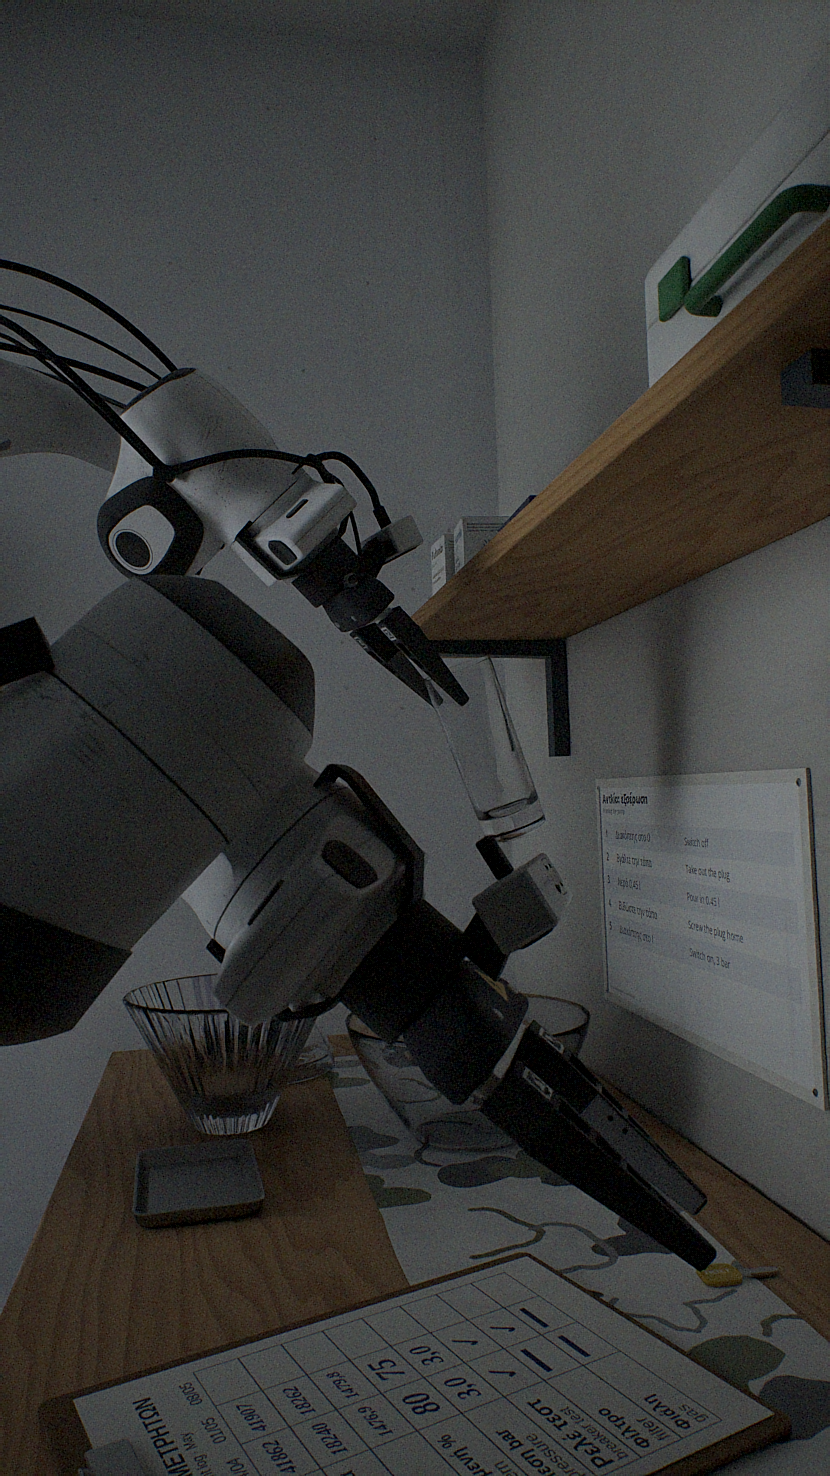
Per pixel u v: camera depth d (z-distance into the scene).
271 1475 0.483
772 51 0.766
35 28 1.446
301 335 1.488
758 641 0.804
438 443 1.515
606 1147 0.395
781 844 0.769
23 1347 0.614
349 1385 0.553
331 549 0.838
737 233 0.476
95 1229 0.780
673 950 0.957
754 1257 0.699
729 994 0.853
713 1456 0.485
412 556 1.497
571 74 1.185
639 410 0.528
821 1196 0.735
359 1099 1.089
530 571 0.849
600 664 1.136
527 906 0.388
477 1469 0.481
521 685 1.432
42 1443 0.521
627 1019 1.081
